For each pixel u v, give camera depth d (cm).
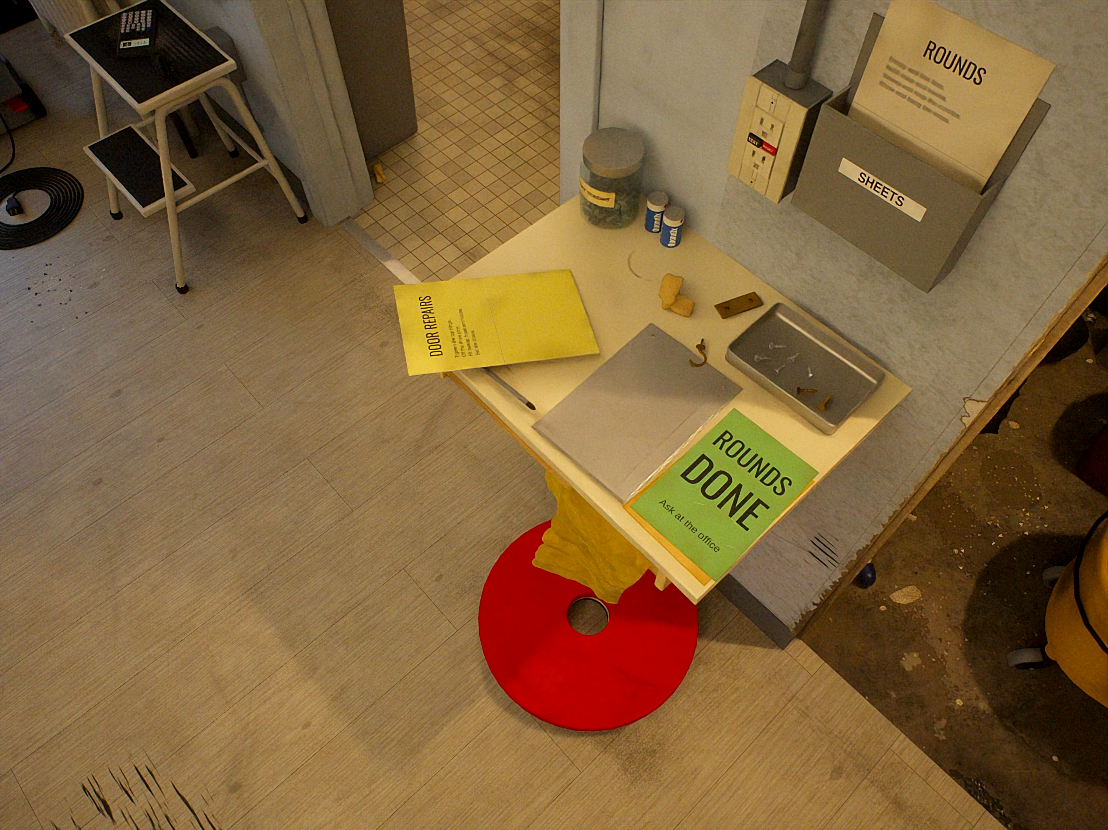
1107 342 202.3
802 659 161.8
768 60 80.5
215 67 180.7
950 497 180.3
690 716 156.2
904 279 83.9
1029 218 69.8
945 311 82.4
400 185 231.8
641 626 158.5
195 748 153.4
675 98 93.4
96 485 182.3
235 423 190.7
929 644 163.3
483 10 275.6
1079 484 181.9
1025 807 147.8
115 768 151.6
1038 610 166.9
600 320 97.5
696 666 161.1
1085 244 67.4
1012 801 148.3
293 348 201.9
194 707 157.3
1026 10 60.3
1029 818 146.9
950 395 88.7
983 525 176.7
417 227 223.3
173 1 210.3
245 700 157.9
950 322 82.8
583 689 152.3
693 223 104.4
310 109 194.7
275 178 230.6
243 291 211.5
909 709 156.8
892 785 149.8
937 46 66.6
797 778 150.4
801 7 74.2
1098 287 72.9
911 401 93.8
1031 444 187.2
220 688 159.1
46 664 161.6
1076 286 69.9
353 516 178.2
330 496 180.7
